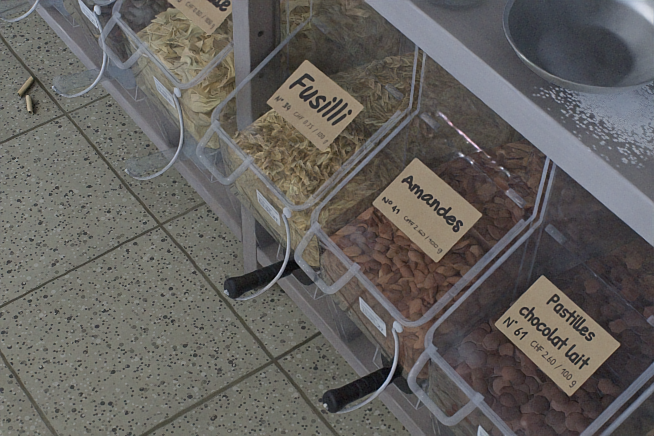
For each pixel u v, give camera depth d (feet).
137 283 5.565
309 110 4.315
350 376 5.250
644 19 3.273
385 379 4.293
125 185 5.979
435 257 3.910
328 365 5.286
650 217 2.915
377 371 4.311
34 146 6.144
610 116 3.086
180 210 5.877
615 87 2.995
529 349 3.672
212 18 4.659
